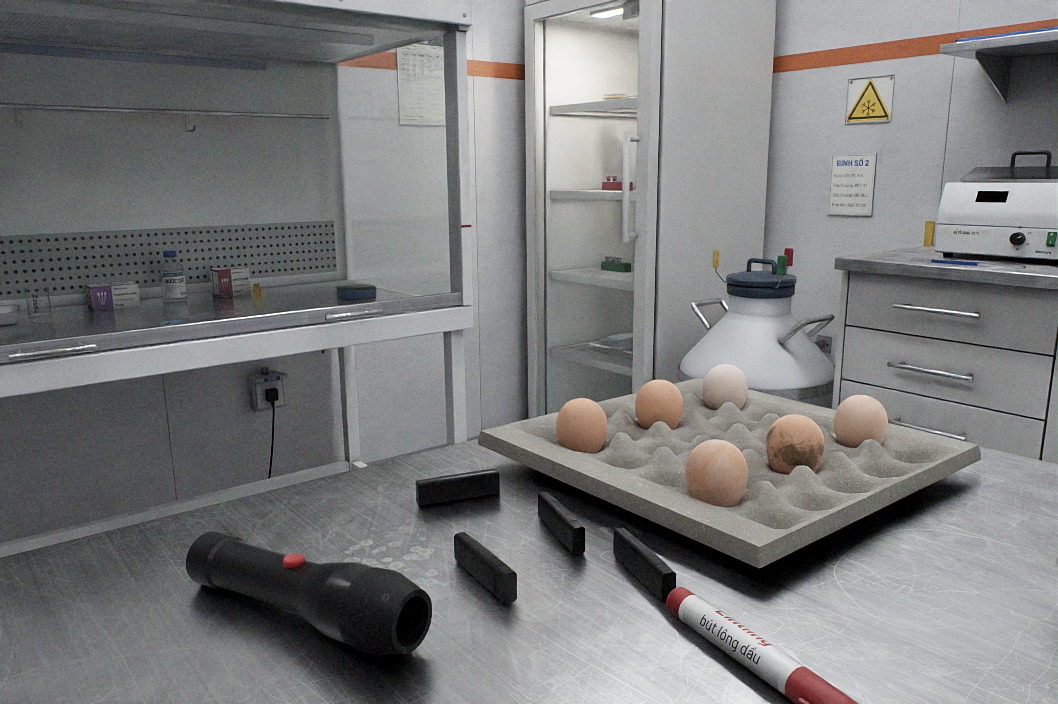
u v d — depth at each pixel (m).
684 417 0.795
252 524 0.596
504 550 0.551
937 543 0.555
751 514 0.561
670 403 0.727
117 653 0.436
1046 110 2.254
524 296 3.221
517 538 0.569
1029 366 1.787
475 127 2.949
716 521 0.529
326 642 0.445
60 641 0.448
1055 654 0.427
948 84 2.447
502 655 0.431
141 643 0.445
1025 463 0.703
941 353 1.935
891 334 2.027
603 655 0.430
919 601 0.481
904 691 0.398
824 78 2.758
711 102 2.663
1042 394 1.775
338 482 0.675
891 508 0.613
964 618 0.462
